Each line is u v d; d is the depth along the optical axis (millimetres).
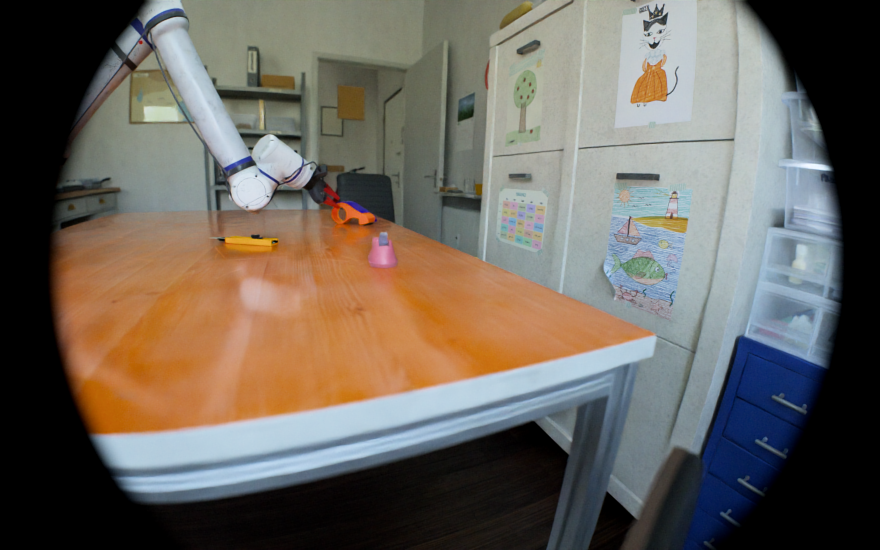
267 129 2757
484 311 470
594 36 887
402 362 327
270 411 245
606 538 884
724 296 629
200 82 766
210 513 884
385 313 448
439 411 297
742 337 636
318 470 272
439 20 2995
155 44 713
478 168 2499
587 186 962
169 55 718
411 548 859
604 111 885
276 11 2843
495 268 721
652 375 794
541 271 1167
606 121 883
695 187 680
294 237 1000
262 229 1135
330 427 258
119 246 783
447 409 300
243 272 609
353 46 3179
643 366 818
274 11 2837
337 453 284
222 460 237
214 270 612
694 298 695
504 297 534
